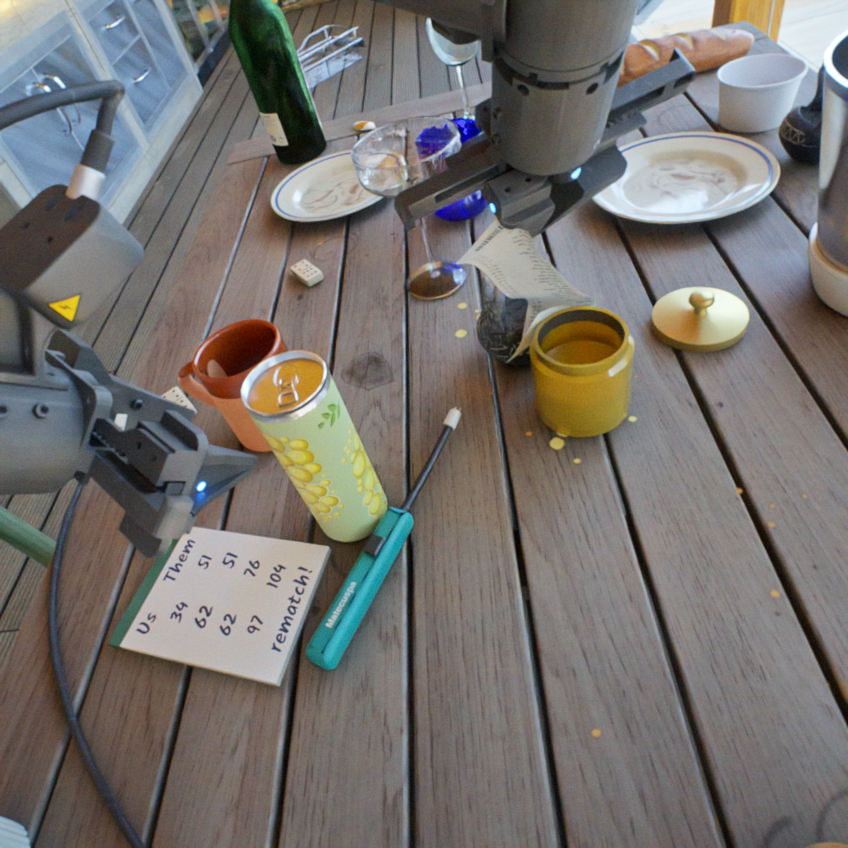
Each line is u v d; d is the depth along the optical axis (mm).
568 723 356
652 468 459
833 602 367
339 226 819
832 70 414
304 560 463
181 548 498
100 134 232
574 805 328
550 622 398
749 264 587
